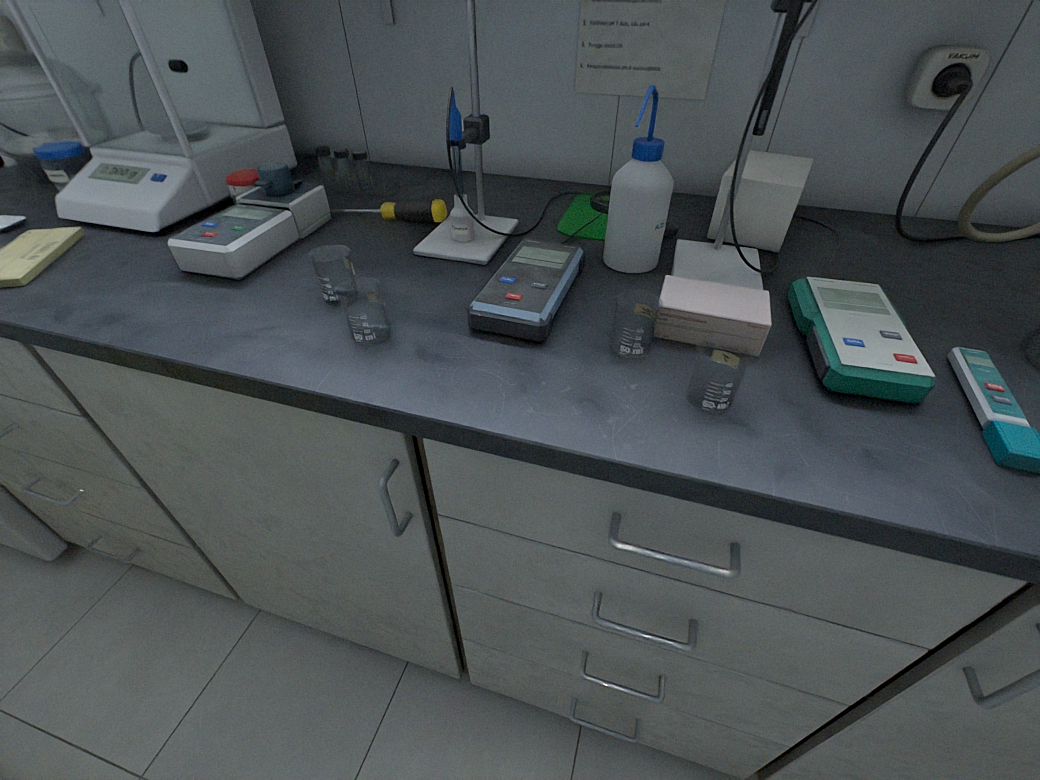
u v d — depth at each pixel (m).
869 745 0.622
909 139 0.722
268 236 0.644
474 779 0.931
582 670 0.676
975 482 0.376
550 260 0.585
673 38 0.727
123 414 0.652
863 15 0.653
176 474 0.729
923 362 0.435
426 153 0.955
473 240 0.688
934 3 0.627
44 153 0.770
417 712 1.015
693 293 0.515
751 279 0.603
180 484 0.749
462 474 0.505
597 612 0.559
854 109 0.719
